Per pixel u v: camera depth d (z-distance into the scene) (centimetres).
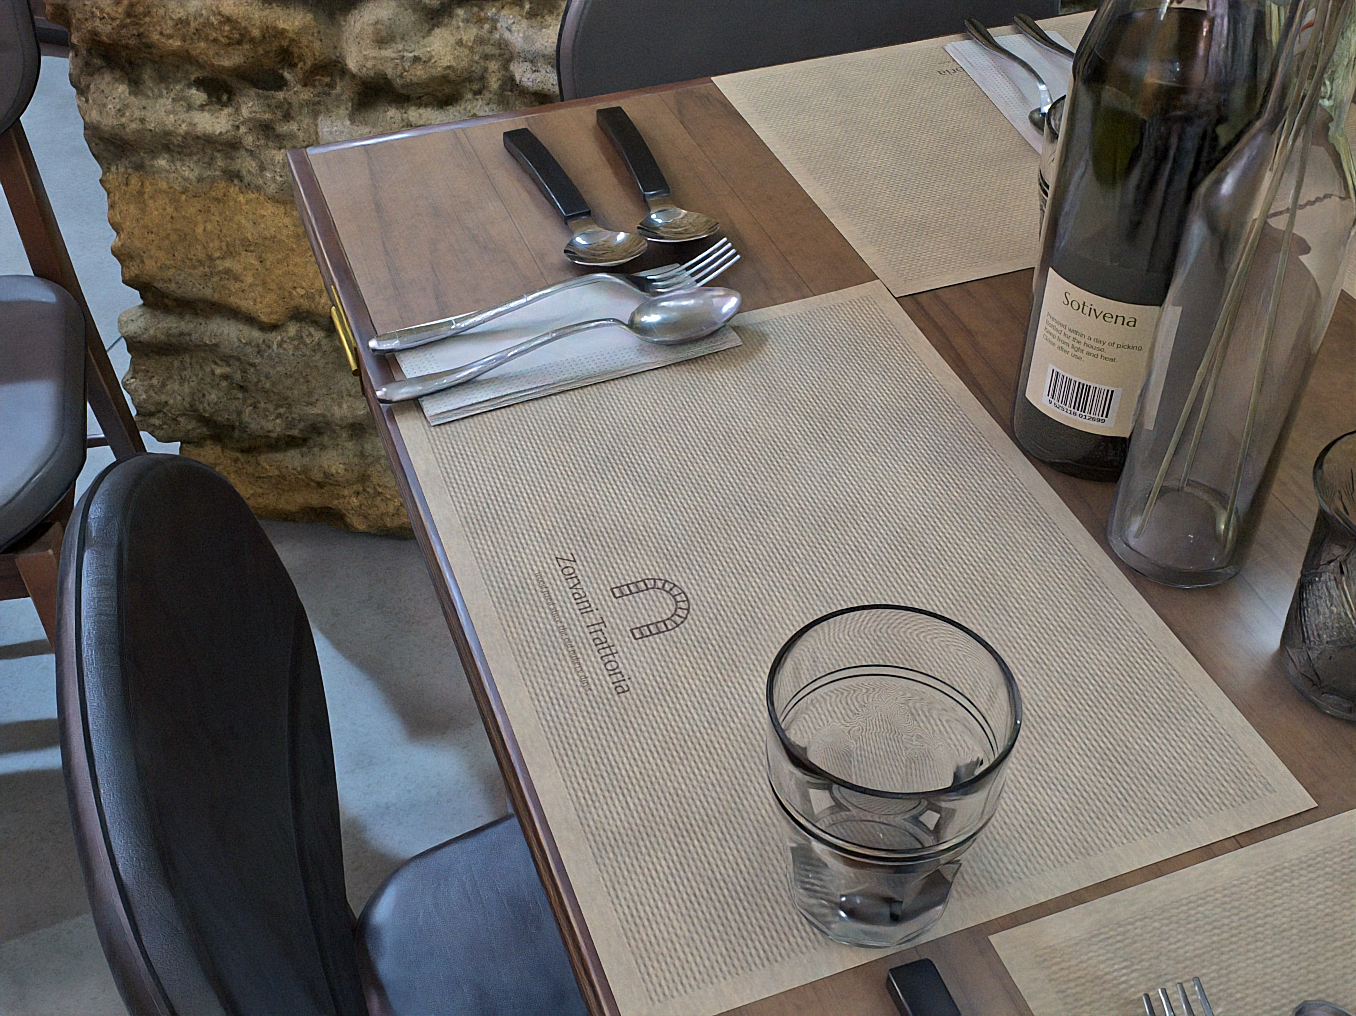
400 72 142.0
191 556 69.6
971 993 51.4
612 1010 50.9
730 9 117.5
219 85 149.1
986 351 78.2
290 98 148.3
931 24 123.2
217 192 156.9
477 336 78.7
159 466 69.2
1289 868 55.0
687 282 81.7
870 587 65.5
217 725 65.7
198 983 48.1
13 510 121.8
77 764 54.4
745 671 62.0
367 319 80.3
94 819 52.2
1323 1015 49.4
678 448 72.5
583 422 73.9
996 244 85.5
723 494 70.0
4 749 162.2
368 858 151.9
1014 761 58.6
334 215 88.0
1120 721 60.1
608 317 79.9
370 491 181.0
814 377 76.5
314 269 160.6
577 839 56.0
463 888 95.2
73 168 252.1
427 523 68.6
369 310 80.9
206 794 60.4
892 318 80.1
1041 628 63.8
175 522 68.9
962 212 88.0
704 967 52.1
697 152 93.3
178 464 71.1
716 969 52.1
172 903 50.1
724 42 118.4
